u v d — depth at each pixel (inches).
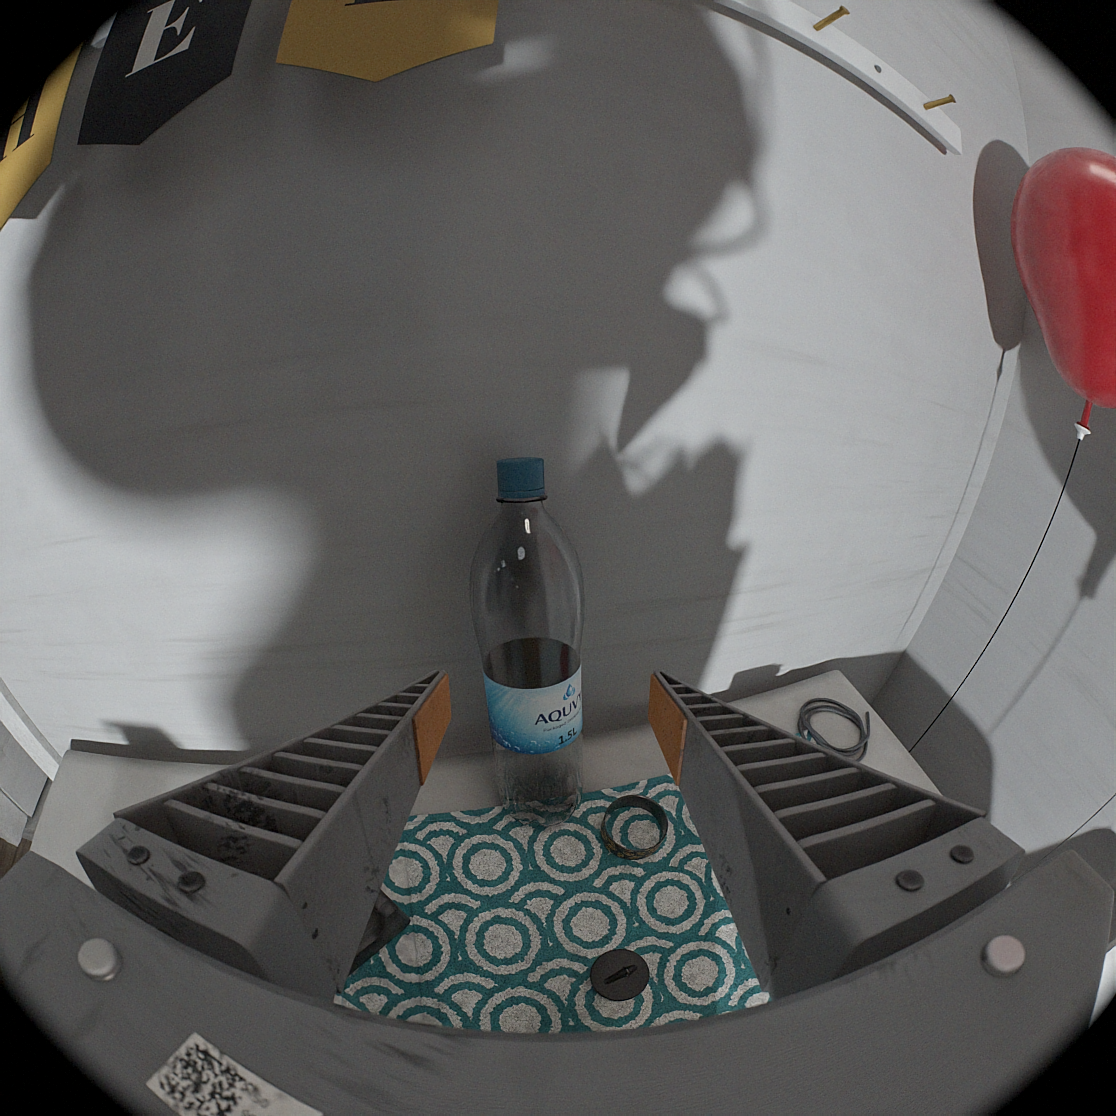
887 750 18.26
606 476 14.13
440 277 9.77
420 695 4.87
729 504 15.99
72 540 9.45
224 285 8.00
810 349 13.29
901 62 6.18
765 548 17.74
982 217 10.77
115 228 5.52
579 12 5.73
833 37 5.35
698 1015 8.86
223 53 3.16
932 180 9.73
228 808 2.33
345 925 2.12
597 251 10.30
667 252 10.66
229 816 2.34
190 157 5.46
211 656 13.63
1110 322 5.53
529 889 13.23
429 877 13.21
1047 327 9.18
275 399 10.14
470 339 10.87
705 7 5.66
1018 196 7.13
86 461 8.57
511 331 11.03
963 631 23.14
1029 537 17.60
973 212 10.61
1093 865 8.19
